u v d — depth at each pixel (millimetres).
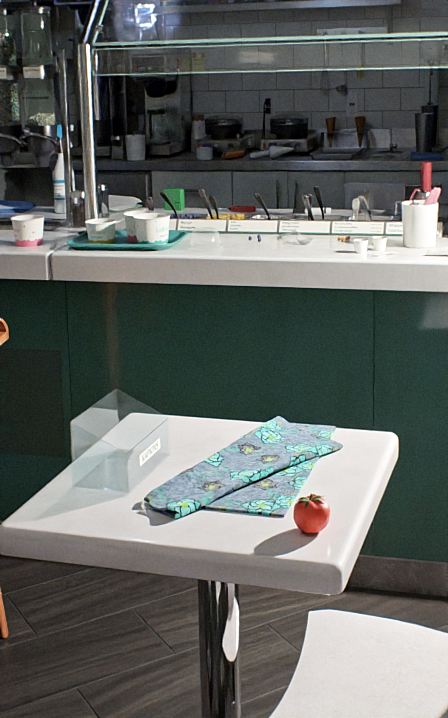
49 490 1867
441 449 3210
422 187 3640
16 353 3520
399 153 5710
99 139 5912
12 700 2849
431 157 5300
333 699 1886
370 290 3176
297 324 3253
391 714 1843
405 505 3272
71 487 1877
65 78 3762
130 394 3441
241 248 3281
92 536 1688
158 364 3396
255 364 3312
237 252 3220
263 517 1736
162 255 3212
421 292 3138
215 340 3331
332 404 3272
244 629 3162
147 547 1655
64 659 3034
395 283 3041
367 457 1973
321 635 2083
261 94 6110
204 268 3180
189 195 5664
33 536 1710
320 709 1855
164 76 5719
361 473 1901
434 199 3215
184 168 5627
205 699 1970
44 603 3345
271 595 3353
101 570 3546
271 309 3266
